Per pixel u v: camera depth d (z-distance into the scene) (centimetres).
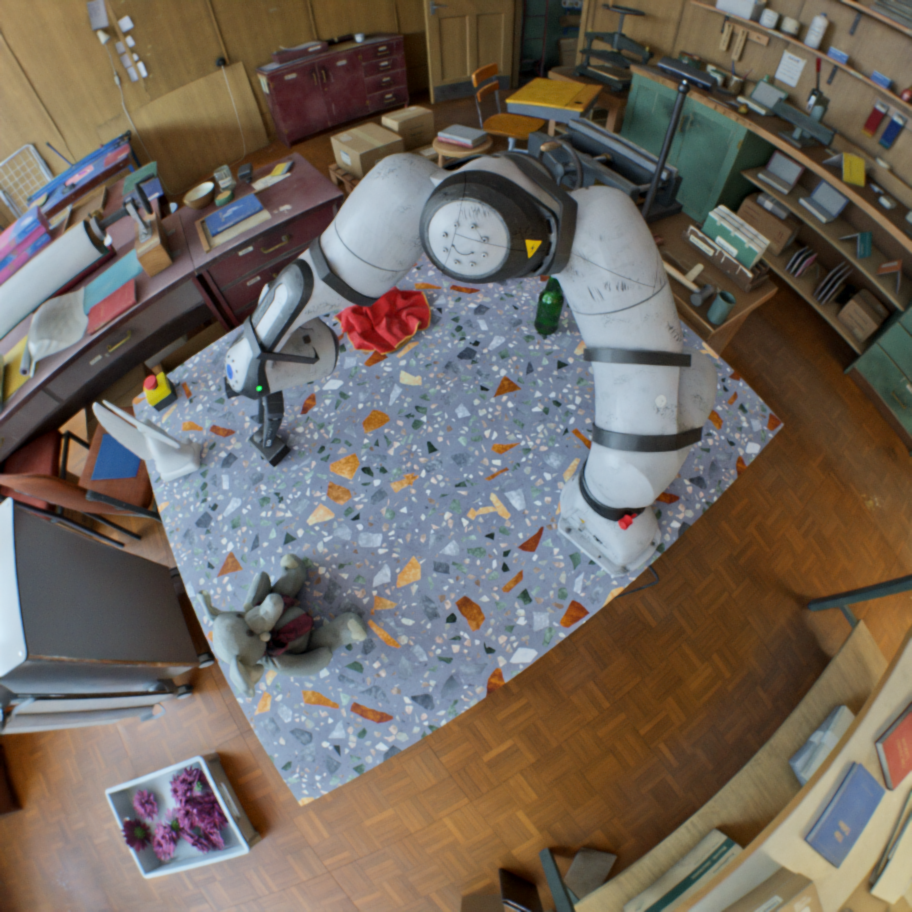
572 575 76.5
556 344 98.1
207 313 165.3
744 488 161.4
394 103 308.8
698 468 84.5
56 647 68.4
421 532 80.5
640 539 71.5
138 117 213.7
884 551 144.8
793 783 93.5
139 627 106.4
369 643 72.2
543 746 125.4
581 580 76.0
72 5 110.2
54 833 95.1
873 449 167.3
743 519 155.8
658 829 108.7
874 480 160.0
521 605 74.6
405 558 78.5
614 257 33.6
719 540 152.8
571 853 107.6
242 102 259.3
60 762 111.4
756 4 118.1
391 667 70.4
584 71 220.2
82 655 75.9
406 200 35.8
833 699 103.9
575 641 140.3
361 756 63.6
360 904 99.3
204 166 286.1
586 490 68.7
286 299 44.4
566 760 122.9
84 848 95.1
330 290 44.3
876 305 169.7
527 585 76.0
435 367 95.8
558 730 127.6
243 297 138.9
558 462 85.8
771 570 146.3
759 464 165.7
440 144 178.0
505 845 110.2
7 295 85.4
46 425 141.2
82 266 100.3
